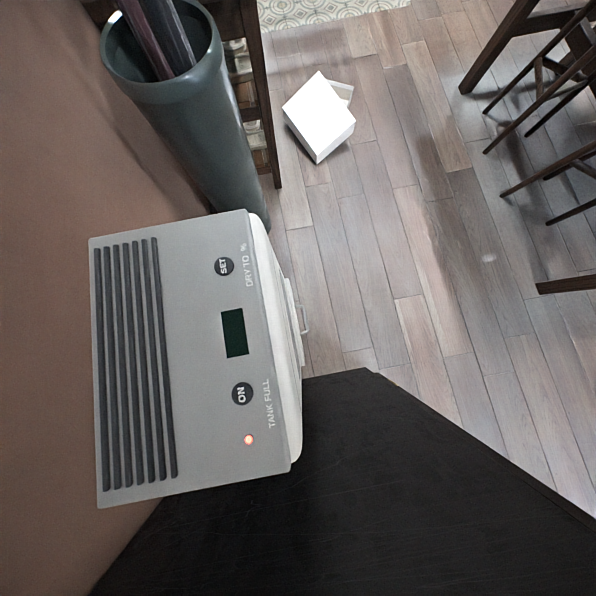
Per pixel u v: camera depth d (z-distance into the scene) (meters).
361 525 0.167
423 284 0.641
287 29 0.814
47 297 0.170
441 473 0.200
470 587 0.121
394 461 0.227
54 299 0.175
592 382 0.583
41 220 0.177
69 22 0.246
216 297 0.141
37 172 0.181
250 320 0.138
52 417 0.158
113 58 0.243
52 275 0.177
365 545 0.152
